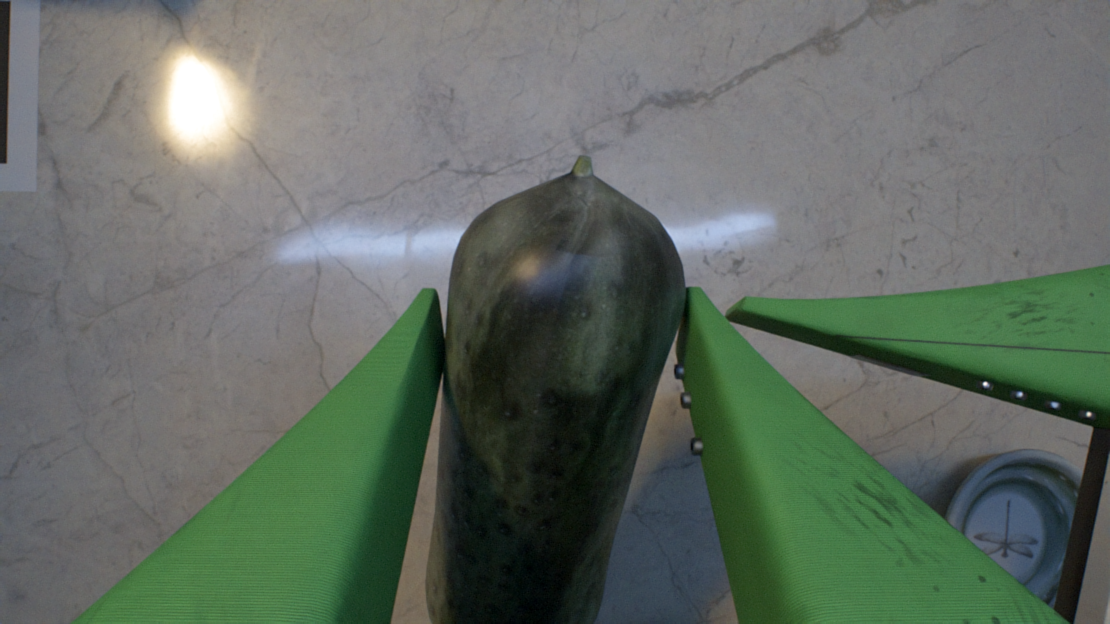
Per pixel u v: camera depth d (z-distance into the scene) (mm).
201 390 276
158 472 273
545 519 134
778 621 78
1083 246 335
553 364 112
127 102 275
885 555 78
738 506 95
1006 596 73
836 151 318
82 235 271
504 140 296
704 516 304
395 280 288
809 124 316
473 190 294
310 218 284
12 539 265
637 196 304
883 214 320
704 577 303
